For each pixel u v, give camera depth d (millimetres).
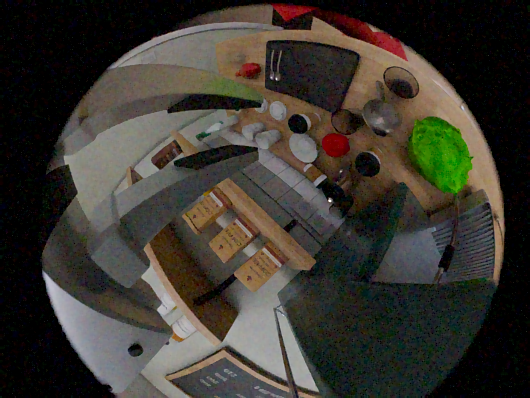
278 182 584
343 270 189
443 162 64
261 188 572
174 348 345
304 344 104
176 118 621
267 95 336
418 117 85
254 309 442
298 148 473
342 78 141
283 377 340
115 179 521
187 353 347
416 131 90
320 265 307
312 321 136
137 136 469
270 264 350
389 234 160
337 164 408
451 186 72
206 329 227
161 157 421
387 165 257
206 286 410
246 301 450
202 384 272
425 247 154
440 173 80
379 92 87
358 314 88
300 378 336
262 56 165
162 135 650
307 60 133
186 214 372
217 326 265
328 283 195
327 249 372
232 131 692
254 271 341
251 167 603
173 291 246
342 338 77
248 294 458
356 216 371
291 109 341
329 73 146
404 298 57
